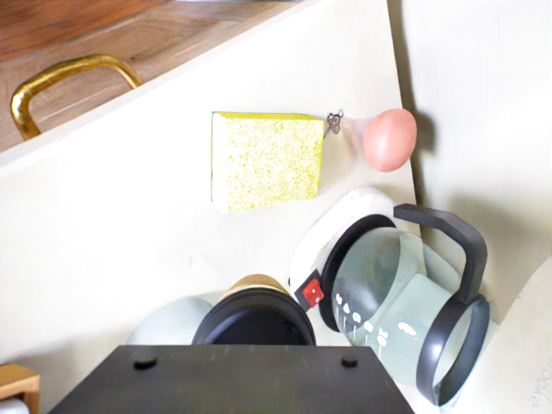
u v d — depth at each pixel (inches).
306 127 12.92
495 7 14.25
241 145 11.30
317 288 14.97
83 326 10.70
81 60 12.68
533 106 15.14
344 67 14.85
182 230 11.96
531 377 9.34
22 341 9.83
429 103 19.59
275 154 12.24
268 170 12.22
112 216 10.40
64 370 10.71
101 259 10.52
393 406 3.95
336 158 15.96
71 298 10.29
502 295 23.27
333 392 4.10
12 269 9.25
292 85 13.37
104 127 9.69
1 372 9.28
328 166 15.76
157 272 11.76
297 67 13.30
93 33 30.83
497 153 17.81
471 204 21.13
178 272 12.27
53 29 34.08
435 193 23.20
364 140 15.90
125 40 24.78
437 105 19.22
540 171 16.47
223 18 21.59
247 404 3.67
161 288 12.01
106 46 24.80
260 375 4.29
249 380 4.15
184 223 11.94
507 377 9.51
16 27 32.56
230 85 11.74
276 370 4.46
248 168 11.70
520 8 13.57
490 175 18.88
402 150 15.40
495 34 14.81
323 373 4.53
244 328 6.71
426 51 17.95
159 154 10.81
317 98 14.33
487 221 20.83
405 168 19.80
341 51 14.51
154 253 11.52
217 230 12.86
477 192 20.25
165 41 21.20
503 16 14.19
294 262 15.35
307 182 13.62
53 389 10.67
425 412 15.83
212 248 12.92
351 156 16.59
